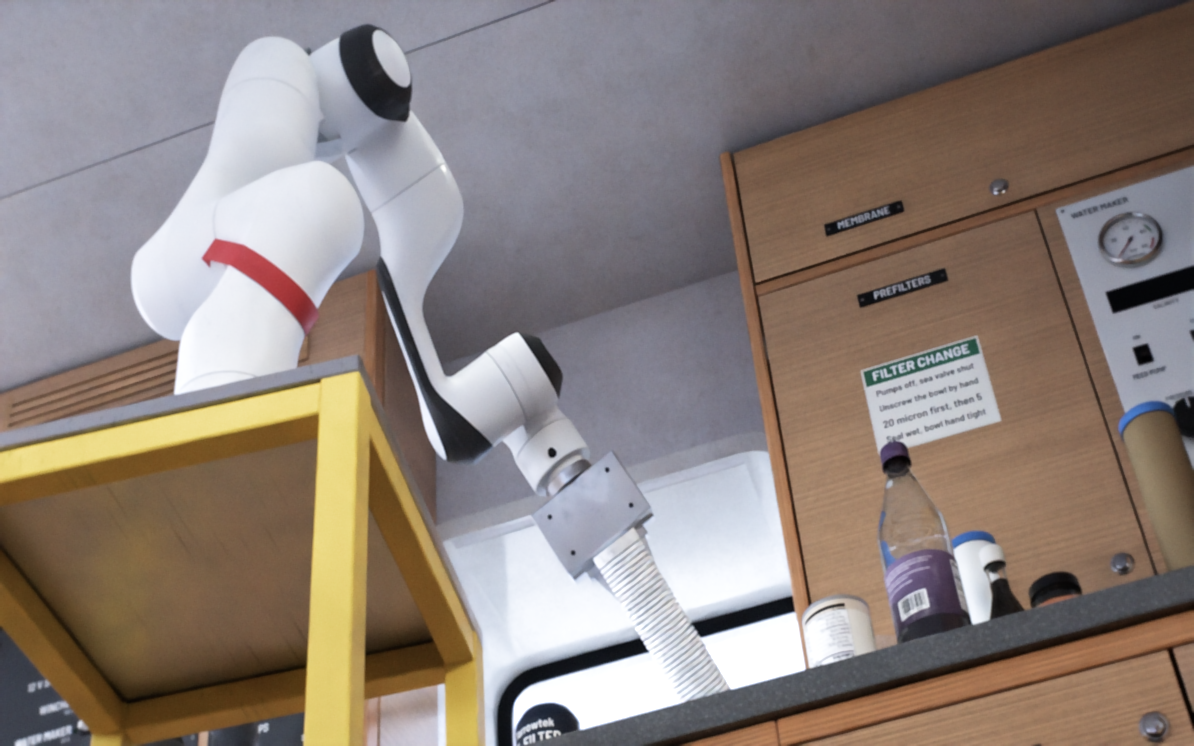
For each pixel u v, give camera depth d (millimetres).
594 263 2662
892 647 1574
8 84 2331
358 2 2283
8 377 2738
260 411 1204
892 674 1558
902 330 2192
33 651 1378
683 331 2658
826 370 2195
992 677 1536
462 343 2765
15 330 2665
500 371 1959
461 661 1452
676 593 2731
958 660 1544
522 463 2039
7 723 2307
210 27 2292
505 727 2804
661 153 2515
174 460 1215
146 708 1493
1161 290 2087
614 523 1990
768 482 2523
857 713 1560
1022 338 2120
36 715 2298
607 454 2021
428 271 1936
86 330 2678
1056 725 1489
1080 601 1538
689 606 2763
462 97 2411
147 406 1228
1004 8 2377
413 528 1305
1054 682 1513
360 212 1567
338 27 2309
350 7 2288
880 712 1553
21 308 2633
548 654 2830
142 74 2338
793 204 2390
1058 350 2091
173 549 1344
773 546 2658
